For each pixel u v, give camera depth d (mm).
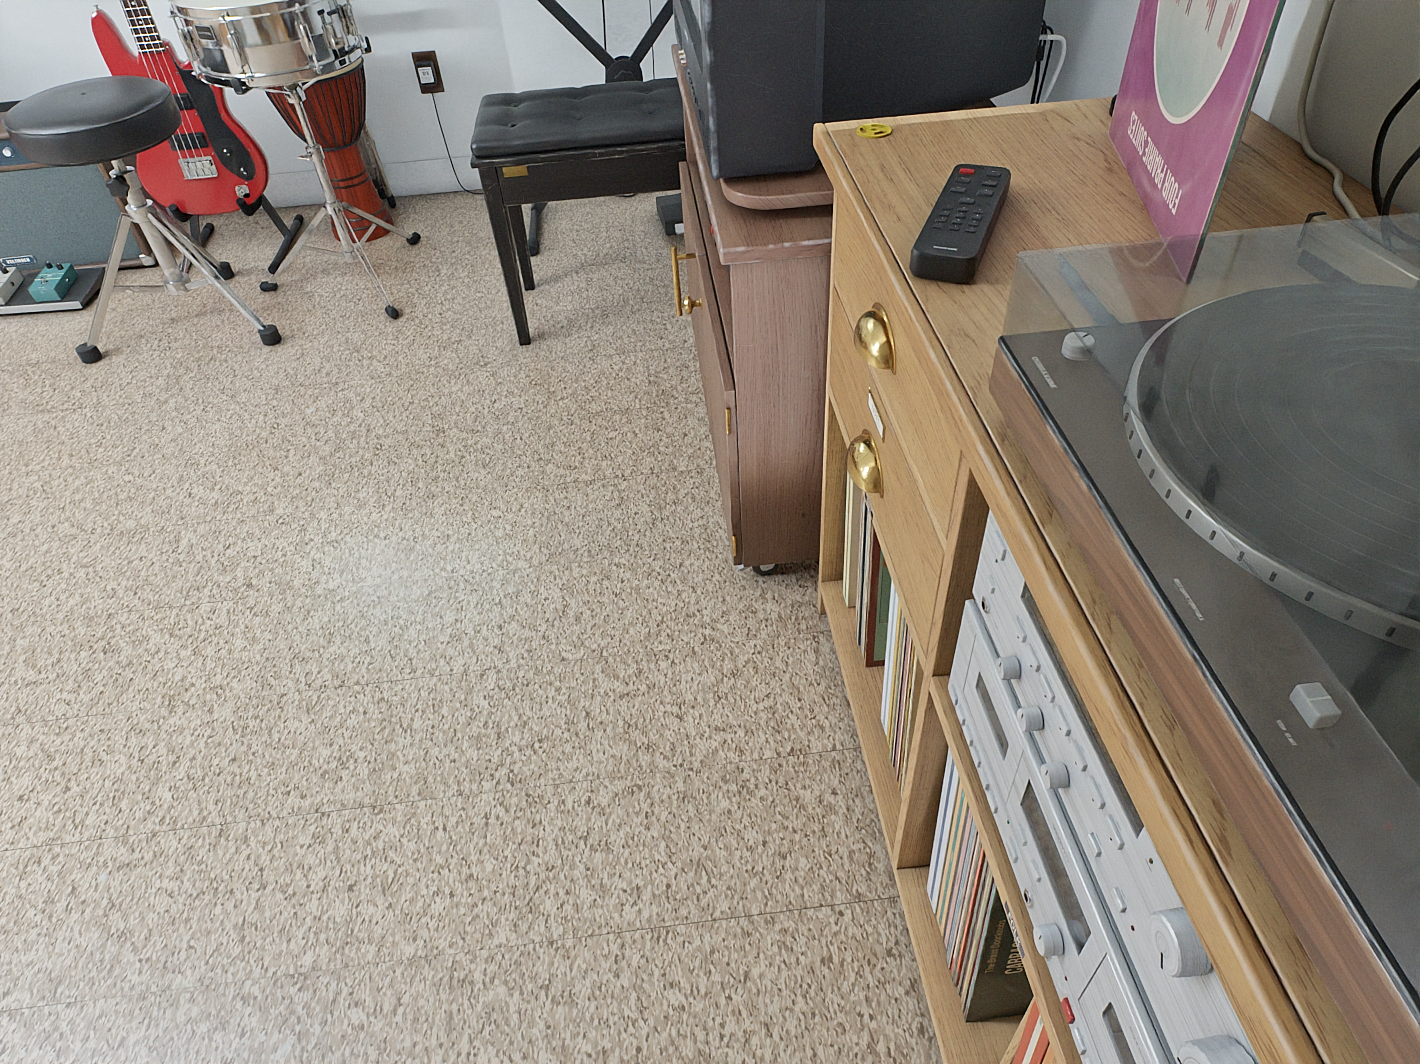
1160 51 806
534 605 1600
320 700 1474
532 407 2032
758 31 1059
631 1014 1106
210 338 2322
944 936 1059
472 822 1303
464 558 1694
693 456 1877
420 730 1422
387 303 2406
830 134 994
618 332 2242
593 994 1125
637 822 1290
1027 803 679
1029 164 910
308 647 1556
